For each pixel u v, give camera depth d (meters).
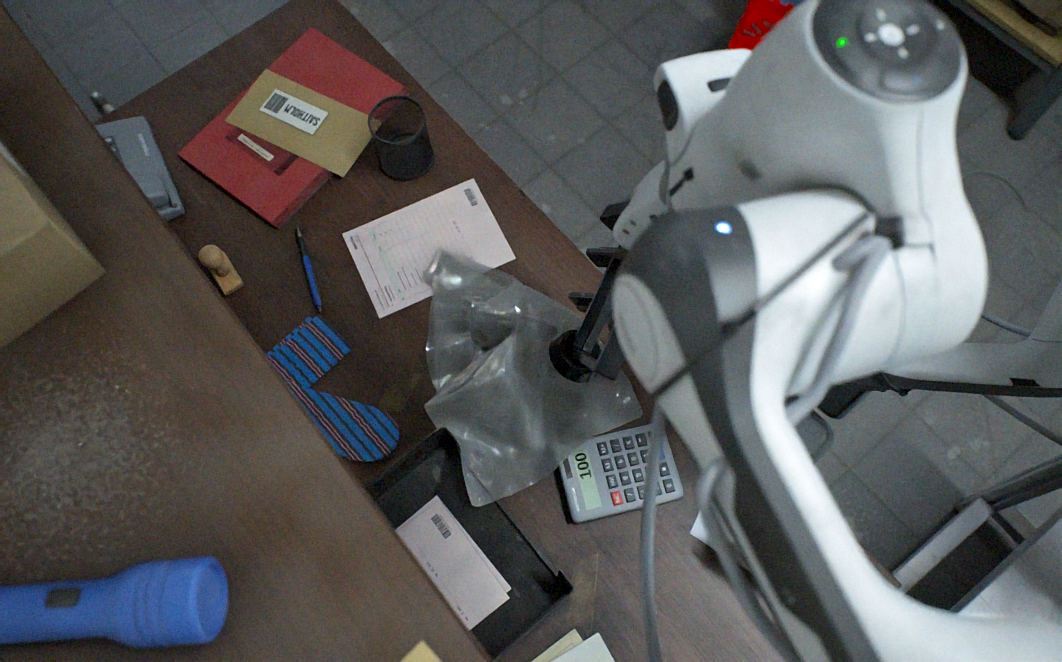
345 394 1.135
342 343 1.159
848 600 0.342
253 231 1.238
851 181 0.392
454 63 2.265
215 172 1.265
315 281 1.191
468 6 2.339
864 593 0.343
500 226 1.223
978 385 0.758
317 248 1.223
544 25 2.301
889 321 0.377
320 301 1.180
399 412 1.122
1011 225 2.007
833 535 0.350
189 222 1.249
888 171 0.370
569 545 1.046
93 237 0.570
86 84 2.292
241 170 1.265
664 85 0.523
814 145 0.390
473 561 1.036
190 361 0.532
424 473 1.085
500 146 2.157
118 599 0.437
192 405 0.521
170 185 1.252
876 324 0.375
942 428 1.827
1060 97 2.139
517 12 2.323
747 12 2.011
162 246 0.565
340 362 1.153
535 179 2.114
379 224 1.232
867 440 1.824
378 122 1.285
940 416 1.837
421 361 1.148
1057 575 1.054
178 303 0.548
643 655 0.993
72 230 0.568
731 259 0.362
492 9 2.331
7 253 0.491
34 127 0.608
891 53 0.362
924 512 1.760
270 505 0.495
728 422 0.360
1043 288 1.941
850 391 1.261
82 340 0.541
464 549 1.042
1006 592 1.049
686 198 0.503
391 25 2.325
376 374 1.144
